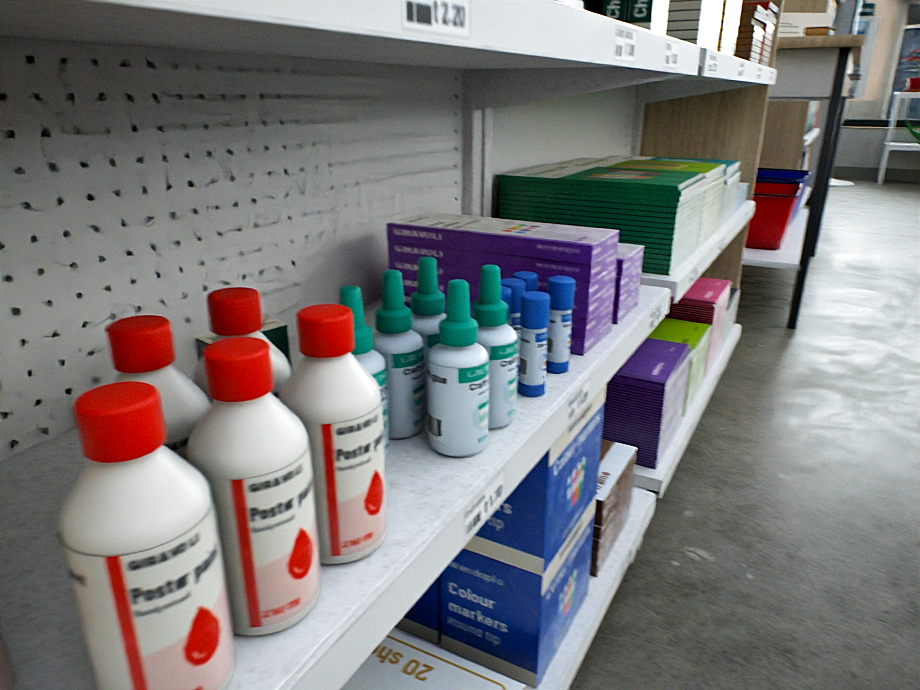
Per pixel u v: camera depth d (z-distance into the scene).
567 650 0.780
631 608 1.040
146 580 0.265
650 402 1.121
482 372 0.496
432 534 0.429
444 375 0.490
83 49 0.515
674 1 0.921
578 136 1.489
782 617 1.024
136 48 0.552
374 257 0.894
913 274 2.986
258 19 0.233
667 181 1.040
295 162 0.734
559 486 0.671
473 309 0.536
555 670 0.753
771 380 1.873
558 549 0.708
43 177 0.505
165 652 0.278
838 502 1.314
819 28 2.011
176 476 0.276
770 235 2.389
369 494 0.388
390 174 0.892
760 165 3.555
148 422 0.263
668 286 1.018
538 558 0.670
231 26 0.380
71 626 0.353
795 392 1.798
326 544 0.388
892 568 1.132
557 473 0.657
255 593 0.332
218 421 0.314
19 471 0.497
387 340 0.517
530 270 0.718
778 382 1.860
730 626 1.006
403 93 0.886
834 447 1.518
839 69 1.999
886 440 1.550
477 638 0.748
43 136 0.500
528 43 0.420
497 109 1.128
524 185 1.109
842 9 4.375
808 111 3.377
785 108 3.421
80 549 0.259
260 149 0.687
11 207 0.489
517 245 0.715
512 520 0.671
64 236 0.551
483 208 1.109
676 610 1.037
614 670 0.928
